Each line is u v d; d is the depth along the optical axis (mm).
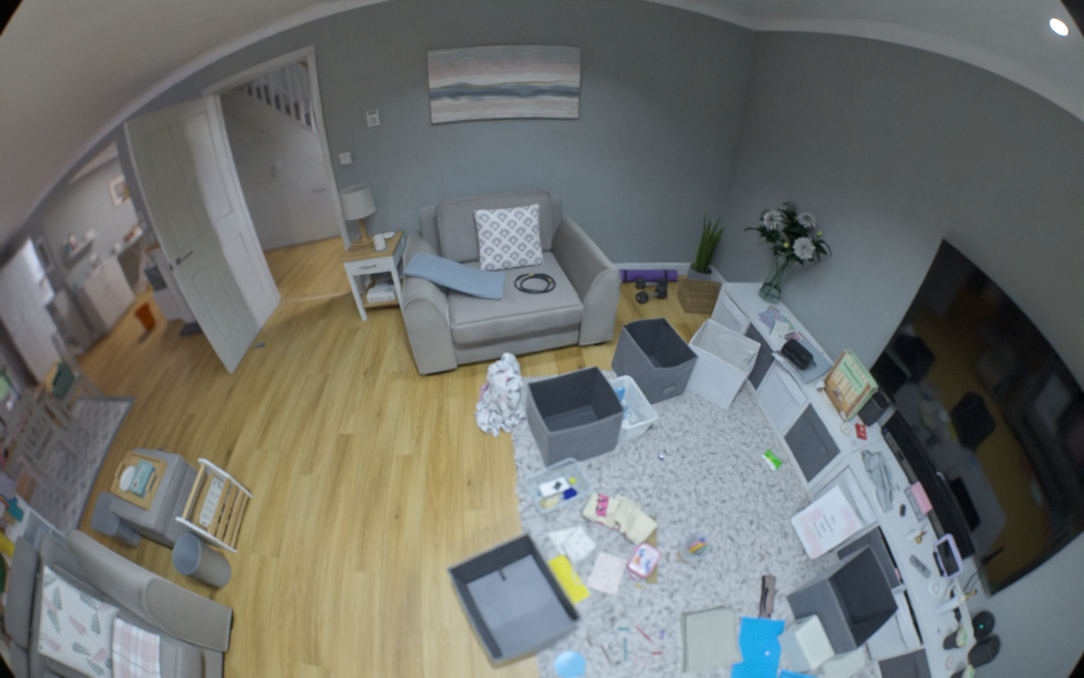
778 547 1313
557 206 2422
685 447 1784
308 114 3221
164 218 1320
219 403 1903
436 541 1419
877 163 1168
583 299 2102
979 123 468
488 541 1436
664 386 1907
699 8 1602
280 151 3006
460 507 1556
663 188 2610
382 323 2588
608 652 1047
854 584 980
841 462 1293
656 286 2989
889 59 799
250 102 2497
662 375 1817
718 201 2714
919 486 956
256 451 1667
